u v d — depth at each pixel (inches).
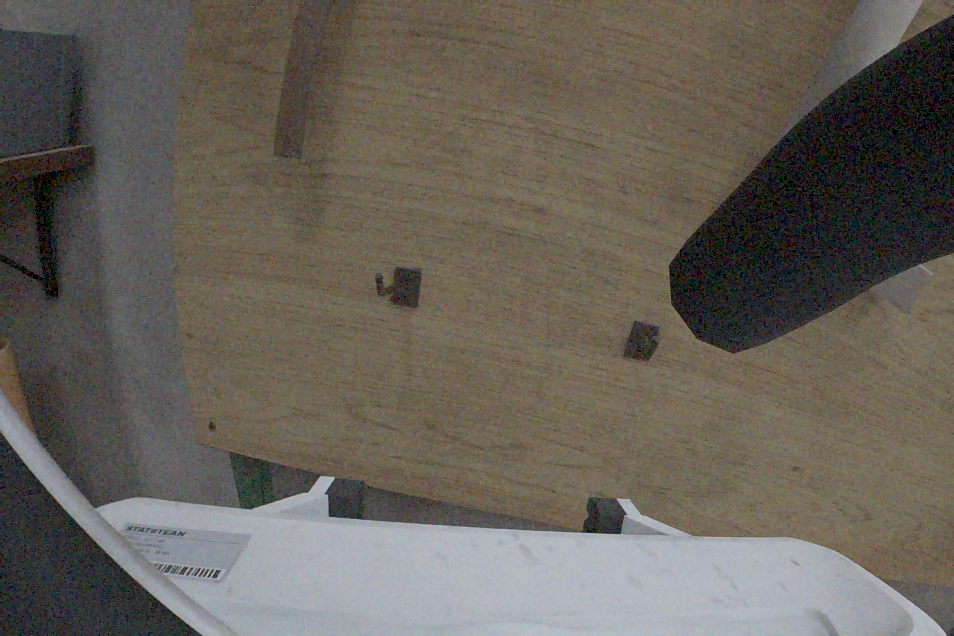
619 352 16.50
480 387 16.72
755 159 13.41
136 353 17.28
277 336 14.75
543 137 12.60
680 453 18.89
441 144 12.33
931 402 18.55
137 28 9.57
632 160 13.21
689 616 3.96
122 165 12.55
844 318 16.41
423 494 18.94
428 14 10.16
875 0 9.86
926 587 30.89
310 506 4.83
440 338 15.61
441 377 16.36
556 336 16.00
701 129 12.84
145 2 9.08
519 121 12.27
